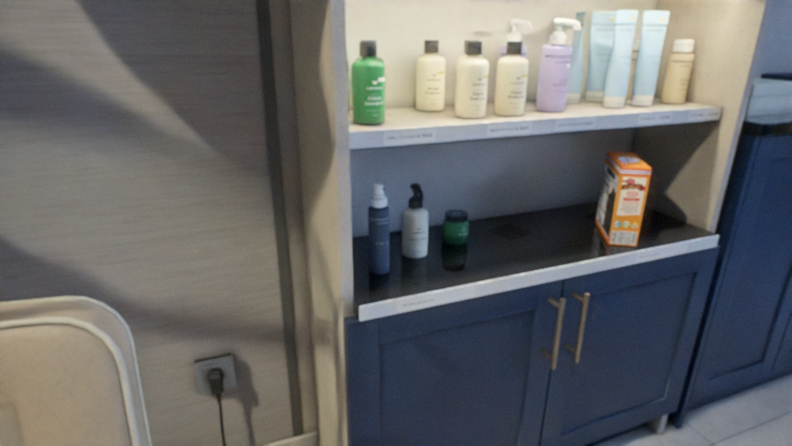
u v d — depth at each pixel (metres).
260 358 1.225
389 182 1.164
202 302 1.121
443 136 0.905
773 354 1.534
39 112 0.887
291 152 1.082
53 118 0.898
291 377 1.273
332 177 0.843
